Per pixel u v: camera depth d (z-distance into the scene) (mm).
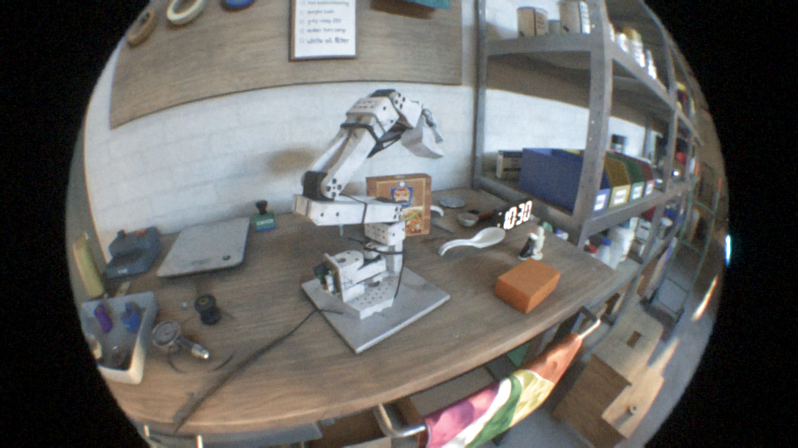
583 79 976
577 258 507
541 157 678
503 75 837
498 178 875
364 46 630
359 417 807
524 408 404
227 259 466
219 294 405
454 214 718
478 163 899
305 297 416
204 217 652
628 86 816
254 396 246
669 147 801
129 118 437
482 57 753
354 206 311
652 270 1307
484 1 658
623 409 635
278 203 729
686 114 1068
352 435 739
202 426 194
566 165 607
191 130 554
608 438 594
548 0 767
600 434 639
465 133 872
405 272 469
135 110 439
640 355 645
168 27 387
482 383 738
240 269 478
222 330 333
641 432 584
